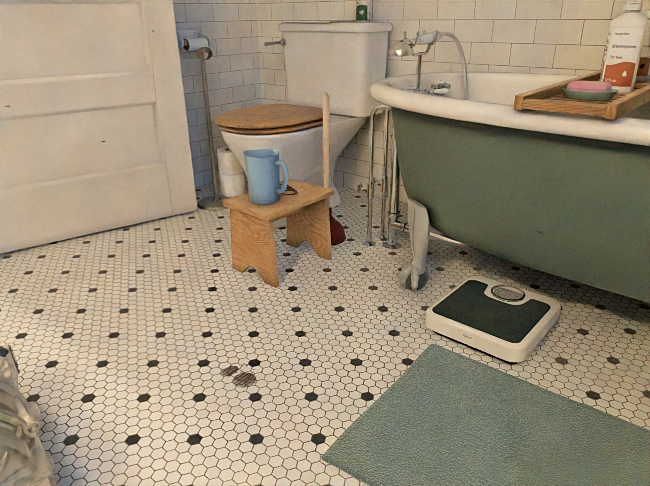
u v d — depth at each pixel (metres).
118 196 2.027
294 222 1.855
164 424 1.087
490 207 1.285
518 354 1.217
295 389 1.183
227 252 1.868
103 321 1.457
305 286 1.628
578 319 1.435
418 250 1.522
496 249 1.335
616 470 0.957
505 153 1.199
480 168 1.263
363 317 1.459
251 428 1.074
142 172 2.050
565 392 1.162
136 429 1.075
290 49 2.225
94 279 1.690
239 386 1.195
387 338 1.363
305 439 1.044
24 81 1.729
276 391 1.178
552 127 1.049
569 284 1.618
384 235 1.965
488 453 0.997
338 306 1.515
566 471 0.956
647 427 1.062
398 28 2.086
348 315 1.469
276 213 1.538
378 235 1.972
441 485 0.931
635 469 0.958
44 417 1.111
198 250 1.888
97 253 1.875
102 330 1.415
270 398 1.157
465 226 1.374
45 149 1.837
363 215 2.191
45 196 1.877
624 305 1.499
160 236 2.012
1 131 1.743
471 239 1.384
